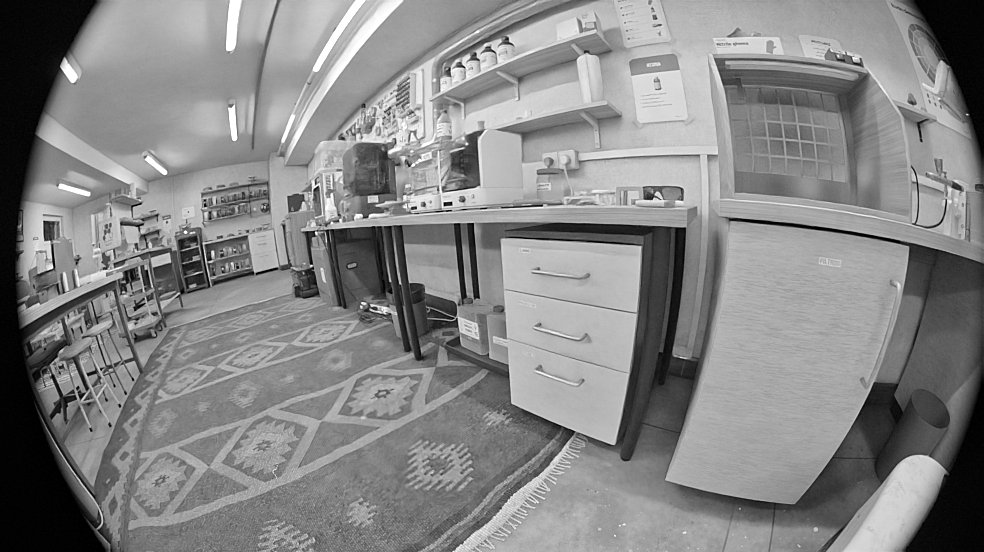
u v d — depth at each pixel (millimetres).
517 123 1124
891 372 298
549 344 777
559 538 463
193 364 1033
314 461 656
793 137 408
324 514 468
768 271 337
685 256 962
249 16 768
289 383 1075
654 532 418
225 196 3466
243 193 3758
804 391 292
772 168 476
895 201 148
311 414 888
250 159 3723
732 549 276
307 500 497
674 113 847
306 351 1415
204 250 3158
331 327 1783
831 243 245
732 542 295
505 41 1105
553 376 750
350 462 687
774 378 339
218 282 3628
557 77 1117
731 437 401
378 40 1352
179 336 1358
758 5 431
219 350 1277
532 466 709
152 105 804
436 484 645
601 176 1120
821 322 270
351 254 2333
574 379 744
